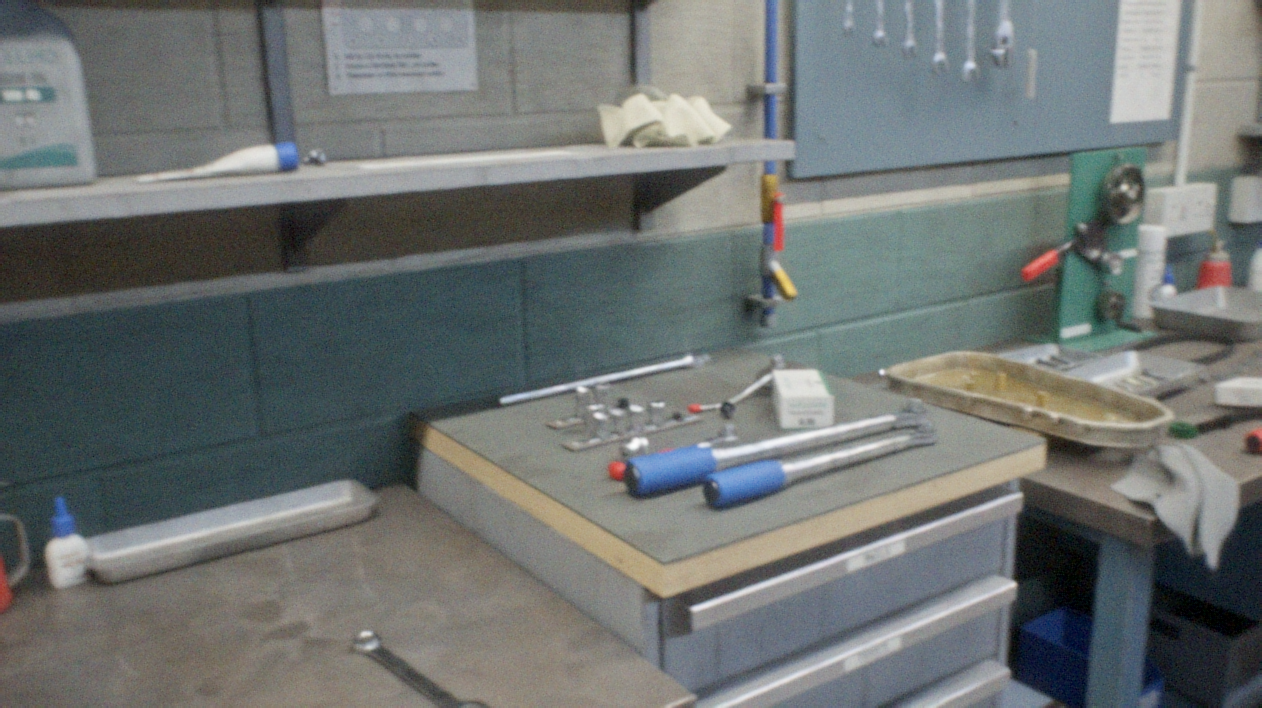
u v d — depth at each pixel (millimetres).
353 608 1227
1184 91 2500
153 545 1391
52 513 1351
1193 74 2483
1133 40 2315
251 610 1227
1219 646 2225
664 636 1163
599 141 1680
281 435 1495
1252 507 2091
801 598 1270
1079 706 2268
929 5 1966
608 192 1707
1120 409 1721
